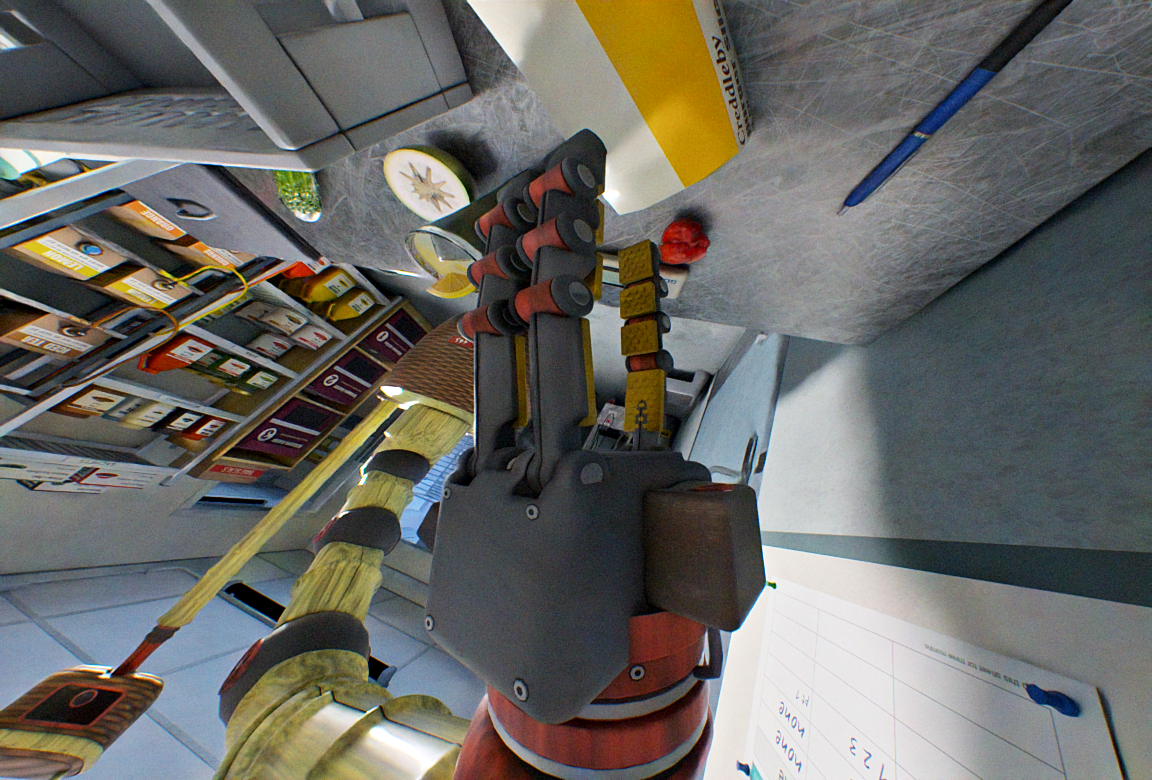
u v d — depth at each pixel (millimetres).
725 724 354
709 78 153
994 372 217
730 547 72
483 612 70
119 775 898
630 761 68
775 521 435
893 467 270
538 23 152
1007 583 164
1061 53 149
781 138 211
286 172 346
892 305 299
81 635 1284
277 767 174
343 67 166
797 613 310
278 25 236
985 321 241
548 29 153
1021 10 143
